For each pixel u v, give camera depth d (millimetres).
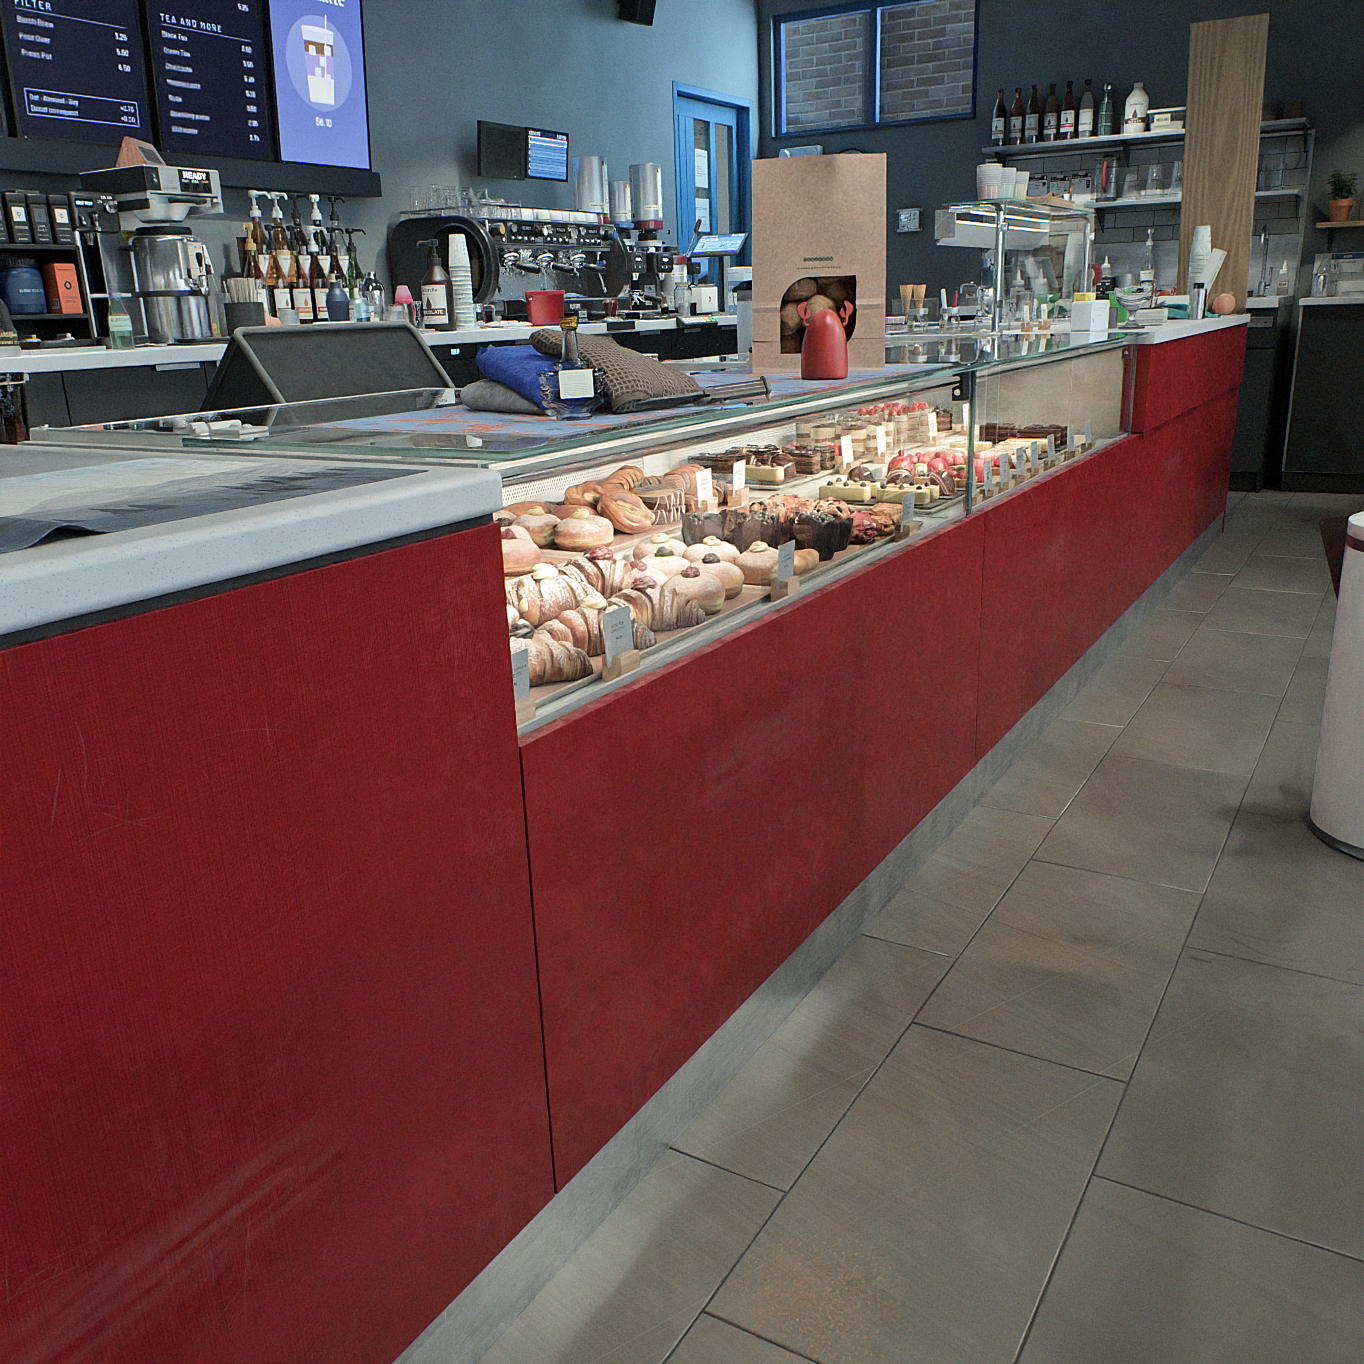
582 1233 1357
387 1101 1042
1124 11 6285
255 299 3795
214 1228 896
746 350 3451
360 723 957
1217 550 4781
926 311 3633
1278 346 5964
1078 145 6454
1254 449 5980
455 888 1083
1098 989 1820
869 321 1957
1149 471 3572
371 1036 1014
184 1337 885
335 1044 979
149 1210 844
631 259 5815
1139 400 3357
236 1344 929
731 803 1527
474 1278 1185
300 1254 976
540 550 1914
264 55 4362
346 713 943
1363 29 5795
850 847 1898
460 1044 1118
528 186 5681
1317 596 4037
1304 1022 1721
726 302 7898
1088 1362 1189
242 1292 927
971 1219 1378
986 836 2345
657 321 5359
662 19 6426
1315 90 5959
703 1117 1565
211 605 823
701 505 2175
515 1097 1205
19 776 722
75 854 760
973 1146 1496
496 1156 1190
